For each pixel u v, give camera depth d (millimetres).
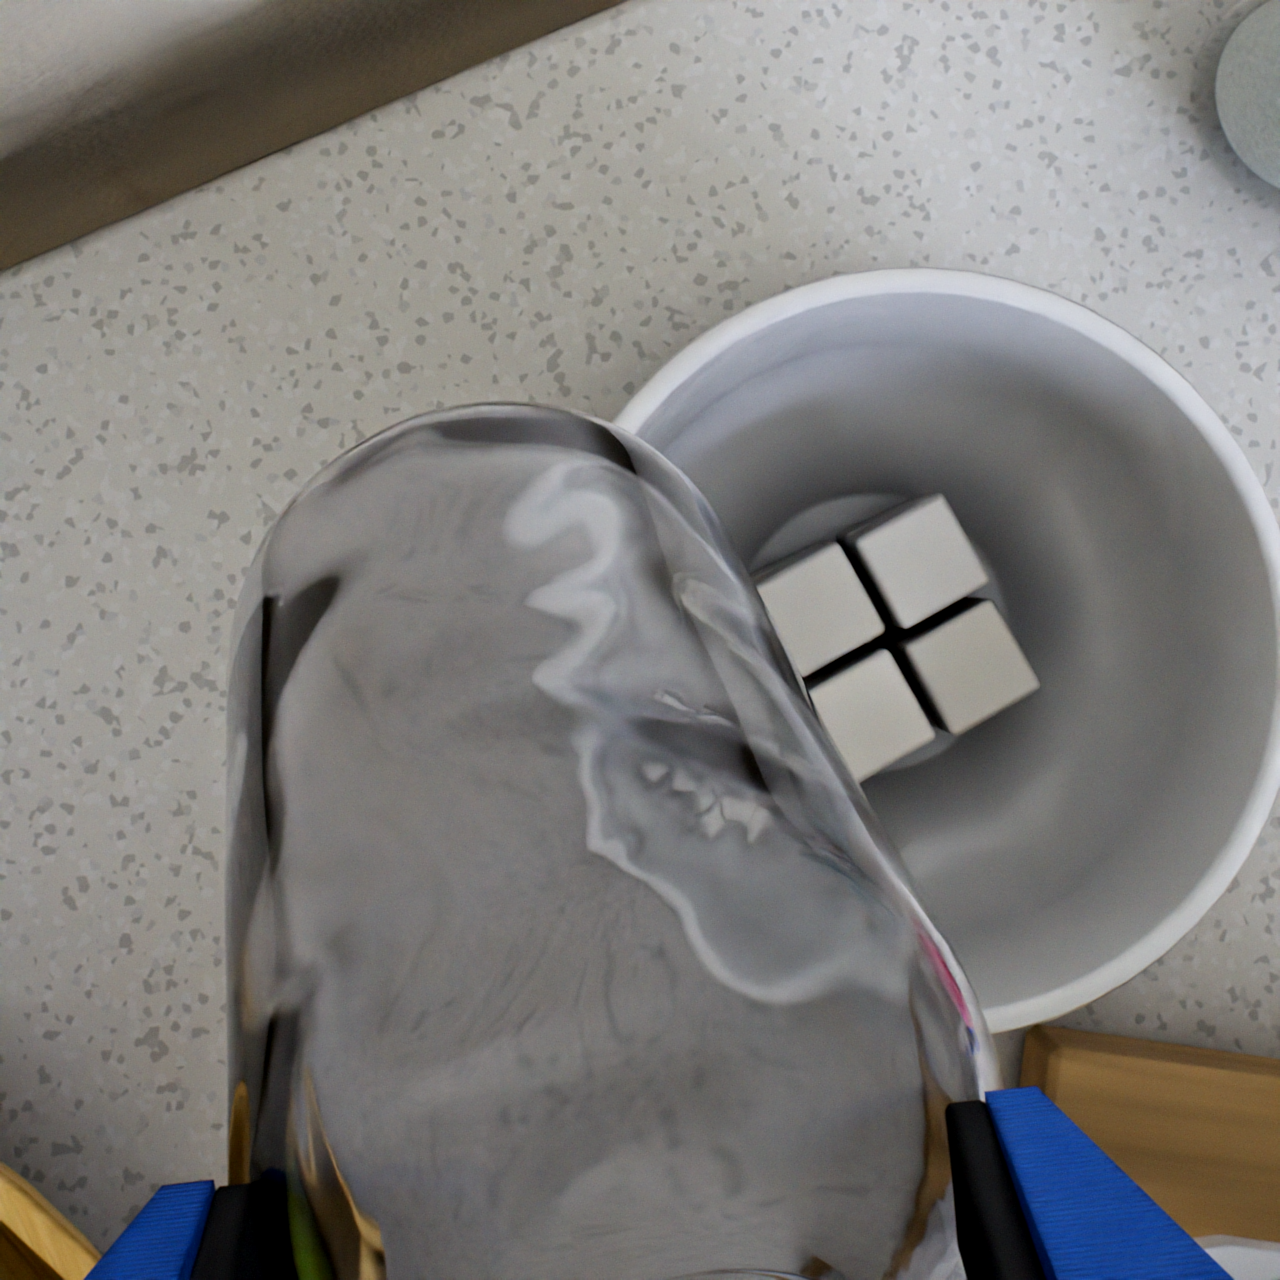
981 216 346
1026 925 304
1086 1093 315
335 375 337
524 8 410
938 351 316
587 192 343
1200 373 346
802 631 309
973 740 330
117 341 336
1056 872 312
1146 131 350
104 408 335
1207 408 293
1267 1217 315
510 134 343
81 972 326
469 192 342
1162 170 349
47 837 327
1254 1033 335
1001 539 332
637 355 341
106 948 326
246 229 339
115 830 328
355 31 371
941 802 325
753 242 344
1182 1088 316
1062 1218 84
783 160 345
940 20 349
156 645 331
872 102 347
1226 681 302
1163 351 346
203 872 328
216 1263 89
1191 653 312
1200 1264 80
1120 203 348
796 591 309
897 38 349
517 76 344
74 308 336
